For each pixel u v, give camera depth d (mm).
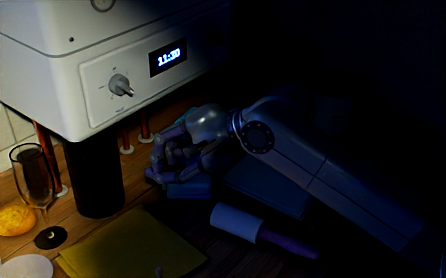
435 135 1270
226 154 726
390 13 1191
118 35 677
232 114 707
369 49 1269
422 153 1319
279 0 1374
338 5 1266
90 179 878
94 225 934
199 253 877
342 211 581
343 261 1132
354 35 1277
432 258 550
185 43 793
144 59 729
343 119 1182
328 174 571
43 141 913
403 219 548
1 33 663
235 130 695
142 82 746
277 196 995
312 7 1317
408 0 1151
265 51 1494
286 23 1395
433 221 546
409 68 1226
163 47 752
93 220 944
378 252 1600
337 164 566
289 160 588
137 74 729
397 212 549
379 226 566
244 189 1010
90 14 625
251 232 877
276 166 600
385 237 568
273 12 1406
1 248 886
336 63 1352
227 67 1446
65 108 663
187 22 778
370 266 1560
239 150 733
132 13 683
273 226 944
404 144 1188
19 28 626
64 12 593
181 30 773
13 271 809
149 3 702
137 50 709
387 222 559
